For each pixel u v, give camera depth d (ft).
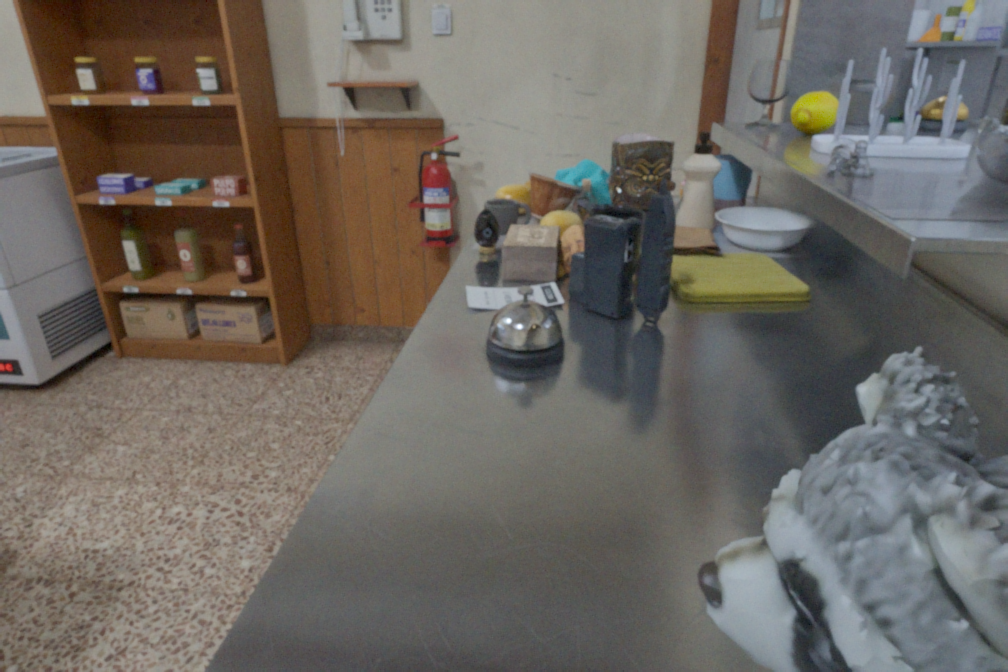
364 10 7.503
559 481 1.625
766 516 0.729
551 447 1.764
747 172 4.159
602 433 1.827
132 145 8.561
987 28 11.835
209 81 7.419
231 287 8.365
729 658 1.152
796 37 4.176
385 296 9.122
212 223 8.908
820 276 3.073
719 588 0.743
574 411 1.939
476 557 1.383
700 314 2.641
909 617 0.561
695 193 3.653
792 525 0.679
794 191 2.687
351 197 8.569
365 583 1.317
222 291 8.359
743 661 1.146
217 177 7.976
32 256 7.799
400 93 7.973
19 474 6.525
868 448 0.671
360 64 7.880
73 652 4.592
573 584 1.313
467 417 1.909
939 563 0.536
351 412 7.615
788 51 4.391
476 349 2.341
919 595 0.558
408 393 2.044
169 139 8.475
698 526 1.470
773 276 2.910
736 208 3.709
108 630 4.765
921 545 0.566
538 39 7.558
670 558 1.378
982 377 2.064
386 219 8.646
